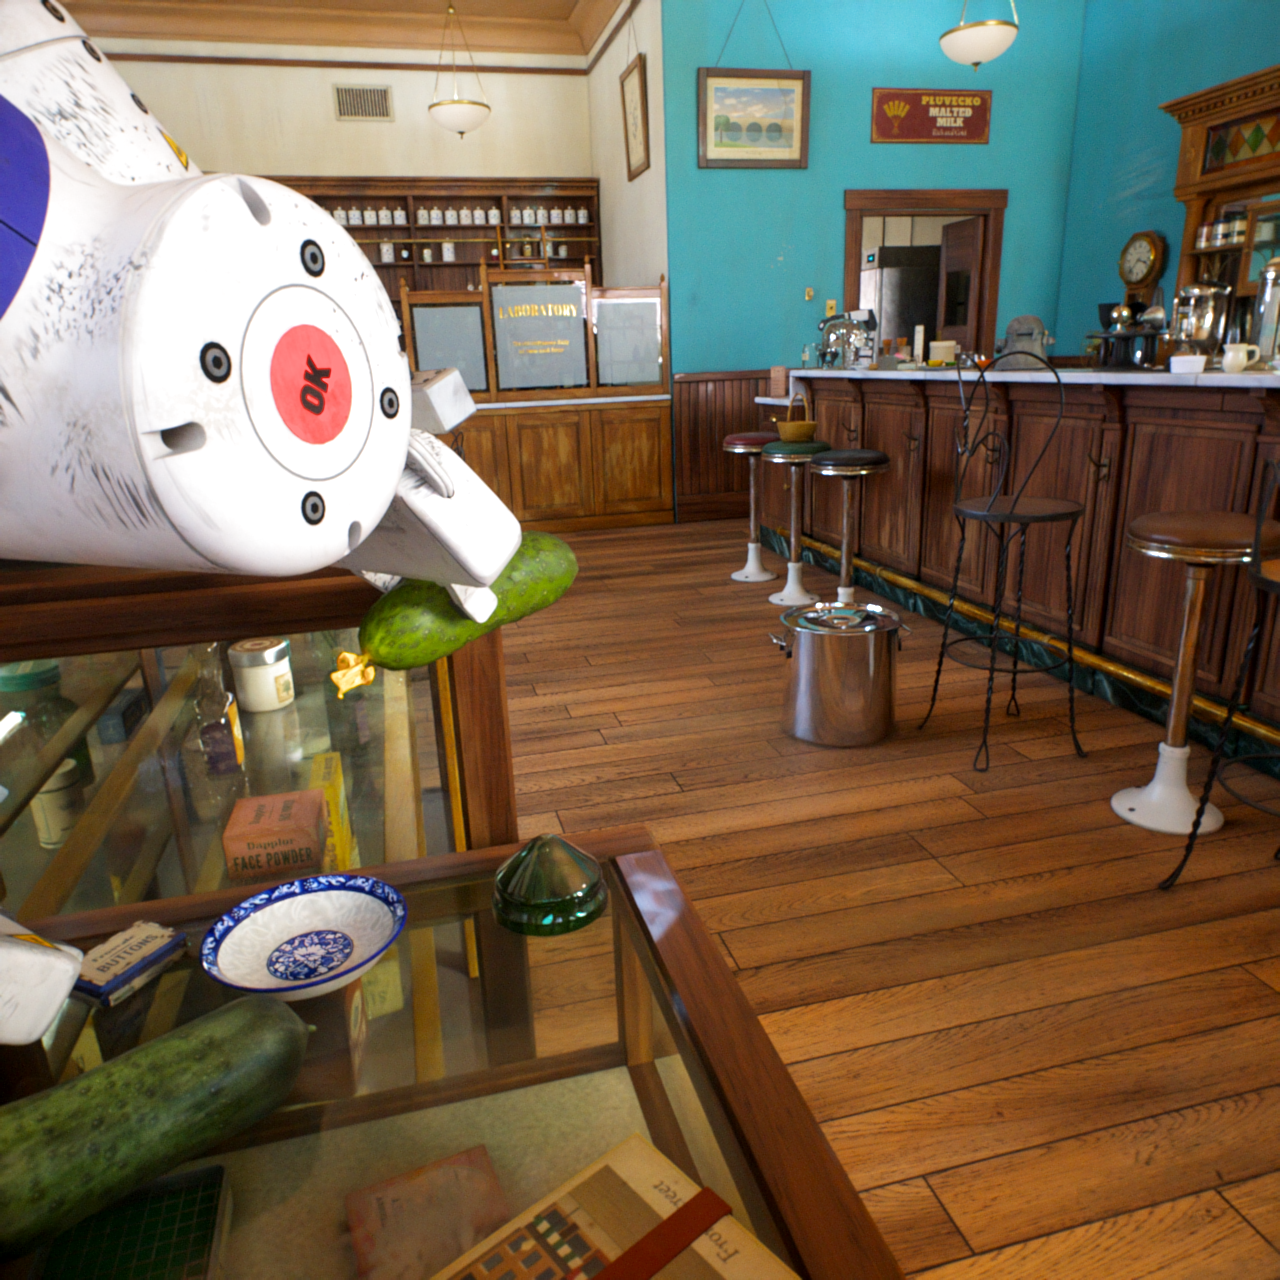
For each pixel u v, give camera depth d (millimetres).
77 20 7032
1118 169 6466
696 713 3253
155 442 209
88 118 342
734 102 6172
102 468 214
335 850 1303
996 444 3630
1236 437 2630
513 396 6377
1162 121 6074
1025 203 6890
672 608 4609
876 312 8199
